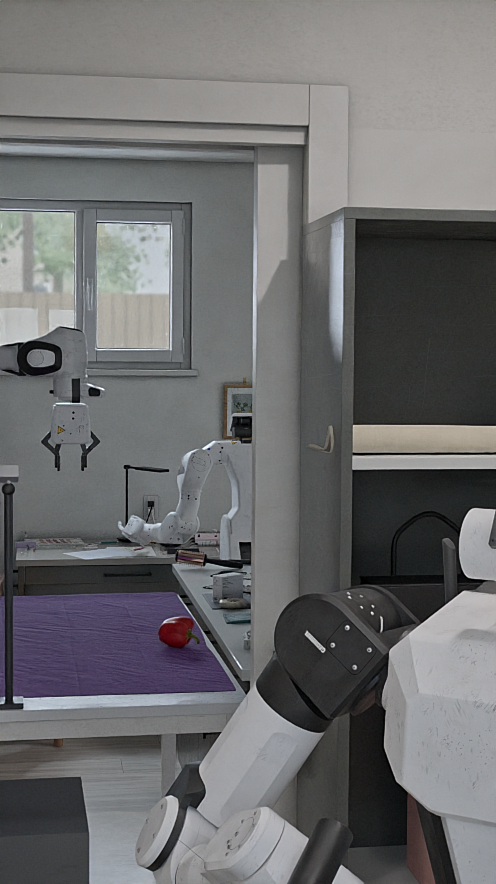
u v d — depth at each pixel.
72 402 3.431
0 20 2.252
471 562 1.248
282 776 1.407
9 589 2.837
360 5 2.344
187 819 1.410
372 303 2.358
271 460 2.410
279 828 1.183
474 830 1.253
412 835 2.282
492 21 2.382
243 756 1.401
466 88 2.382
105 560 6.008
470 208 2.397
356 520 2.378
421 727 1.248
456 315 2.382
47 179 6.512
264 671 1.415
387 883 2.251
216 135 2.319
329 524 2.128
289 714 1.382
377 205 2.370
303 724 1.385
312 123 2.329
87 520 6.645
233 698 2.936
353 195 2.363
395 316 2.365
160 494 6.692
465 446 2.131
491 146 2.396
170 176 6.602
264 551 2.419
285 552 2.425
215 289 6.671
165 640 3.425
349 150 2.357
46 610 3.918
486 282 2.387
